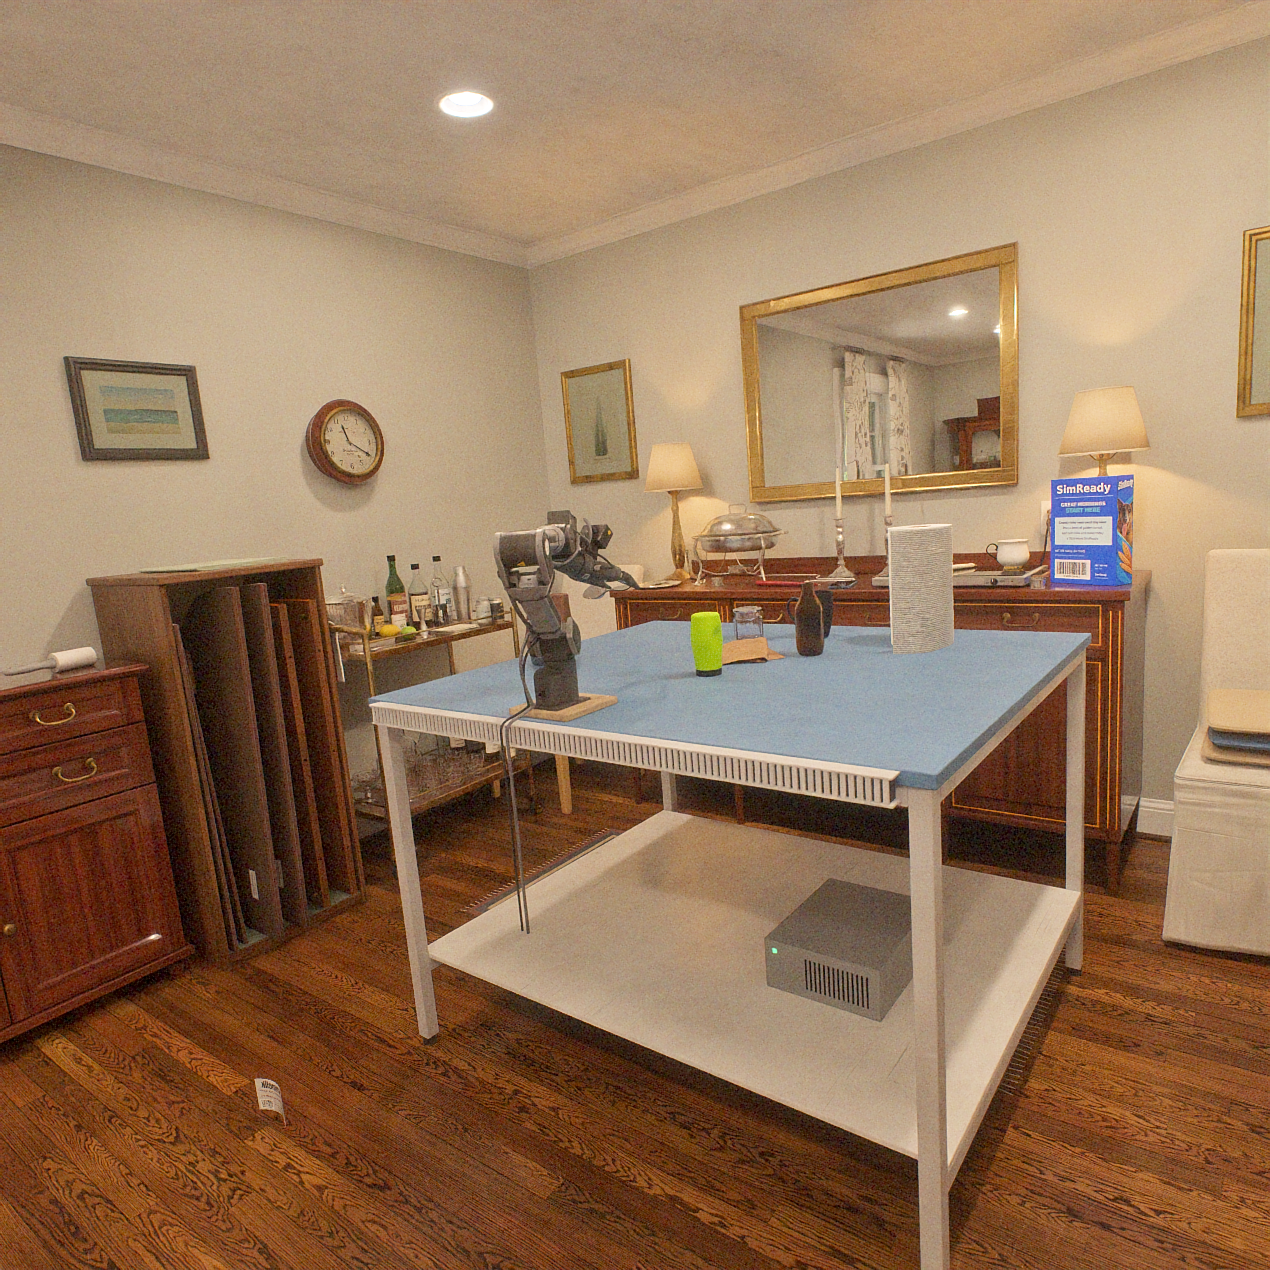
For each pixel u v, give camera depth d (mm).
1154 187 2538
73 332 2519
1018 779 2601
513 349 3960
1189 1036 1865
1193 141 2464
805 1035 1615
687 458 3451
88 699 2211
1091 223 2649
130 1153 1769
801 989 1733
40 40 2033
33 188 2425
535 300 4026
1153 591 2729
